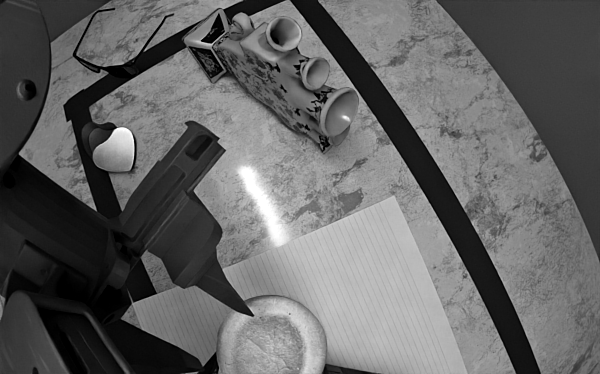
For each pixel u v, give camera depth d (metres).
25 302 0.073
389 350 0.438
